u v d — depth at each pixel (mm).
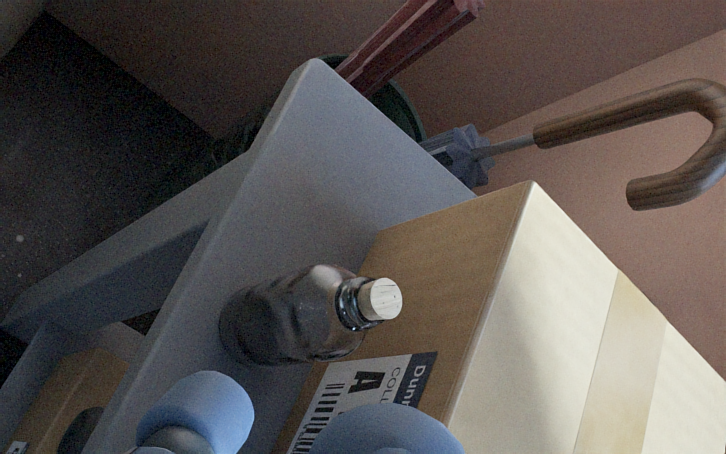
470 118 949
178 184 985
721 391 363
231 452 176
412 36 702
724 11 691
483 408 257
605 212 684
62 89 1076
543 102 877
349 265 374
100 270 614
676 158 652
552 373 285
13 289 974
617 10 732
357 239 381
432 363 271
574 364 295
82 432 334
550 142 543
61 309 745
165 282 557
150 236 537
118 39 1081
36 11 1001
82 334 824
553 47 801
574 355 296
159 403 174
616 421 303
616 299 323
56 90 1070
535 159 829
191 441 163
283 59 984
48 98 1060
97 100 1106
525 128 887
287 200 358
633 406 313
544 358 284
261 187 351
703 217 588
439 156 617
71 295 686
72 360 748
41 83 1058
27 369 780
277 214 353
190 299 315
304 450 299
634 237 635
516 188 309
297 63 980
